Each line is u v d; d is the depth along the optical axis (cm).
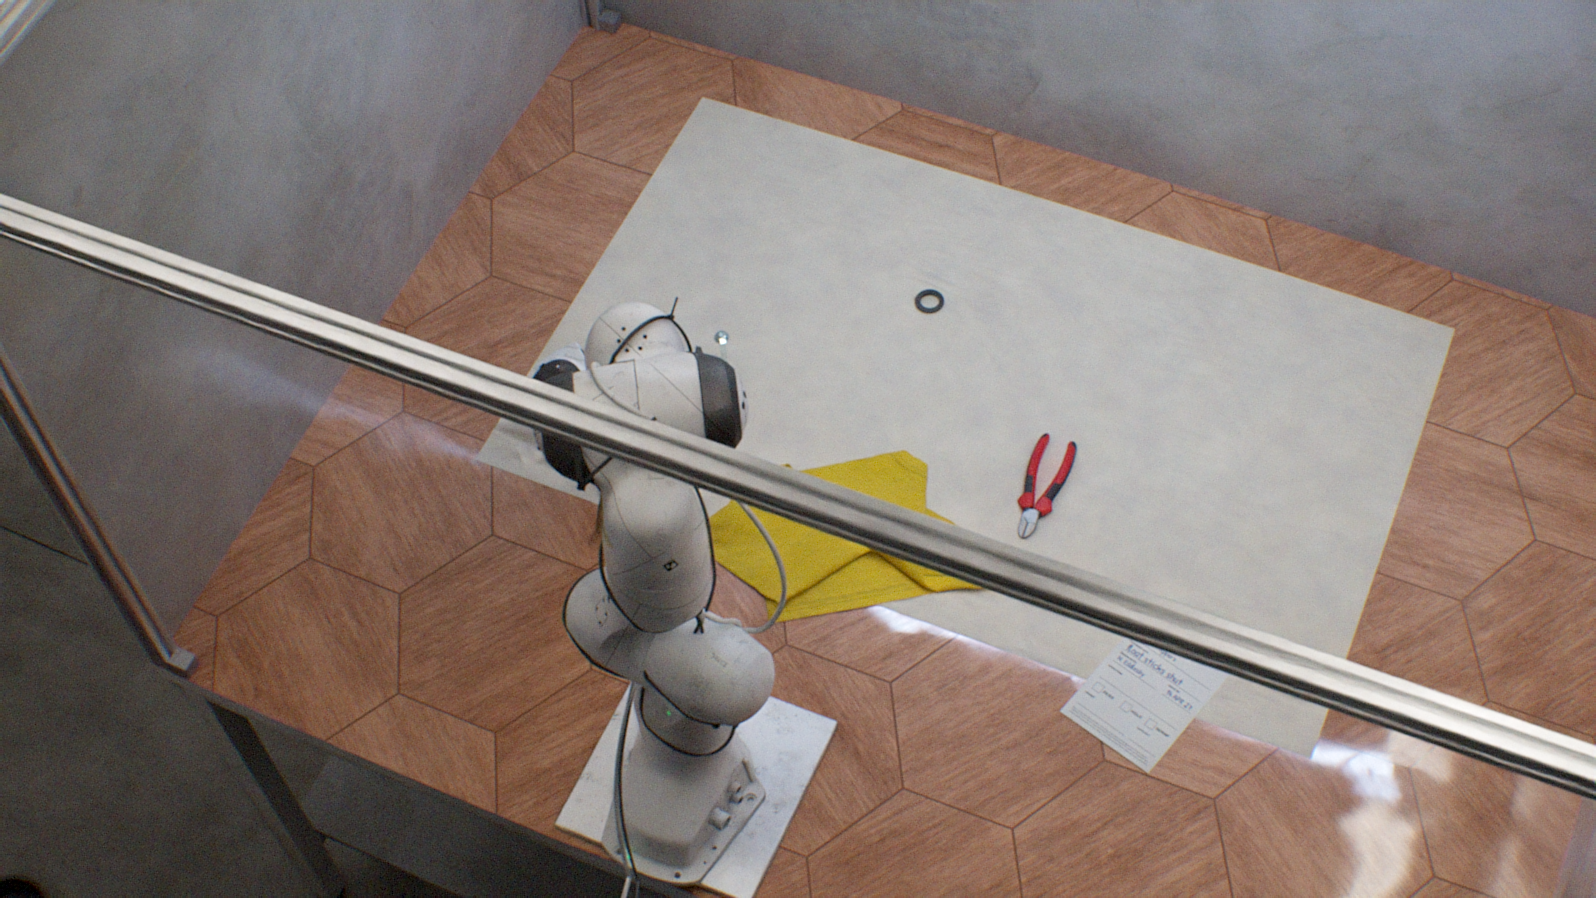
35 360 235.5
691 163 326.5
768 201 321.5
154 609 271.6
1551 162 282.9
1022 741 270.1
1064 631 278.6
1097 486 290.8
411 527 292.1
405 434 300.8
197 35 245.0
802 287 312.1
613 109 333.7
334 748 275.3
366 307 307.0
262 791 311.8
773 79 335.7
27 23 210.5
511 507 293.2
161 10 236.5
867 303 309.9
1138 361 302.1
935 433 296.8
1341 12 278.4
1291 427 294.7
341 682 279.0
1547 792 262.0
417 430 301.1
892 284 311.6
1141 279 310.2
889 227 317.6
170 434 267.9
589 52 341.0
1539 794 261.9
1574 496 286.3
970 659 277.0
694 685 233.6
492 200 324.4
